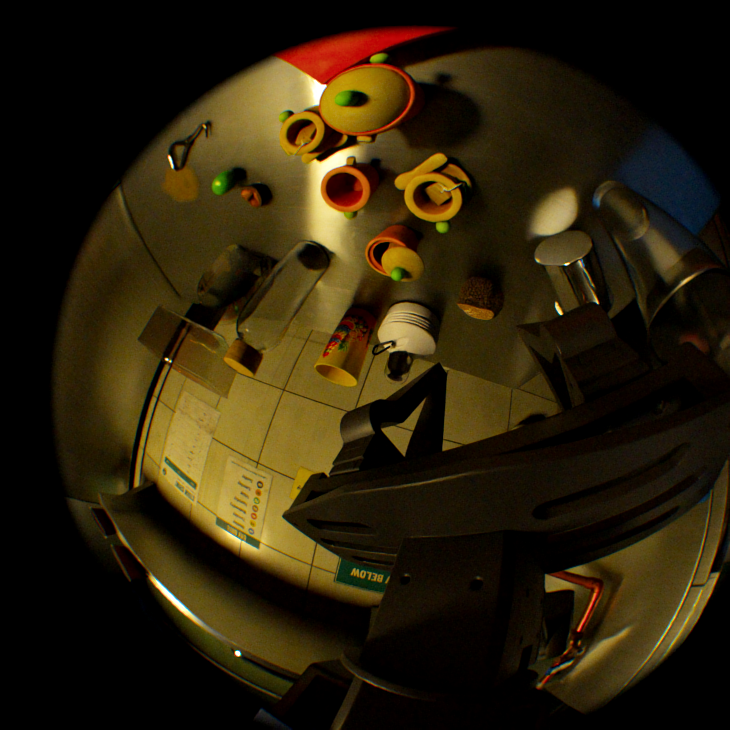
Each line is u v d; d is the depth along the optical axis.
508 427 0.601
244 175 0.141
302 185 0.176
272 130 0.088
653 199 0.068
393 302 0.365
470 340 0.408
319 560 0.414
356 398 0.564
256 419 0.500
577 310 0.053
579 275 0.155
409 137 0.119
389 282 0.324
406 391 0.112
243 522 0.403
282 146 0.105
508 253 0.226
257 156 0.119
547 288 0.251
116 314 0.184
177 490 0.371
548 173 0.118
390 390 0.584
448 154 0.132
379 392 0.578
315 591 0.379
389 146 0.131
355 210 0.179
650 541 0.152
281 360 0.563
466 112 0.082
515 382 0.499
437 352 0.475
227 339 0.554
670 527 0.128
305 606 0.354
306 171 0.157
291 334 0.593
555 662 0.117
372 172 0.152
